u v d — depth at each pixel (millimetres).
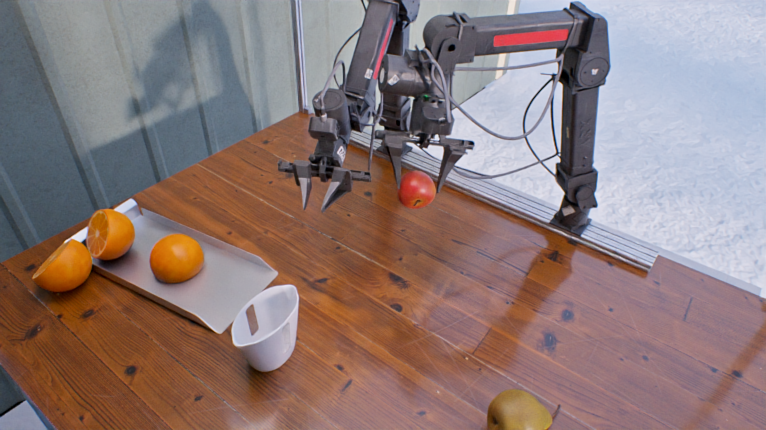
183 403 784
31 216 1533
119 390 799
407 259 1044
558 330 909
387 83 810
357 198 1202
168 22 1631
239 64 1922
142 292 943
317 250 1059
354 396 799
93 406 777
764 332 916
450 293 973
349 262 1033
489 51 809
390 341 883
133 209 1112
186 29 1682
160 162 1807
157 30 1613
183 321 907
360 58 1004
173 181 1240
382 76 831
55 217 1593
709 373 846
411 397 800
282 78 2127
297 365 841
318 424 762
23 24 1315
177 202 1175
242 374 826
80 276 928
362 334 893
